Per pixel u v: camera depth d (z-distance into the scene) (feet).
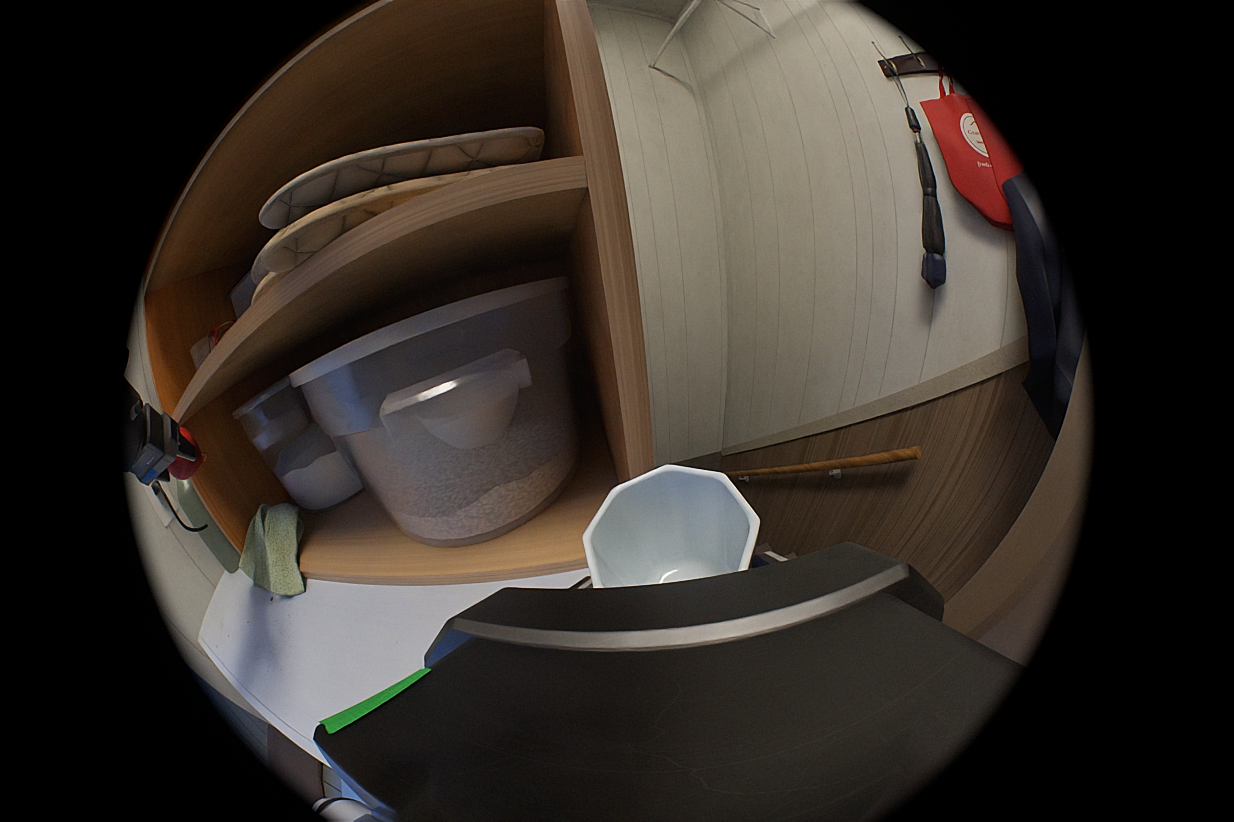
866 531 2.739
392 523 0.997
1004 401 0.797
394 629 0.631
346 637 0.557
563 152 0.605
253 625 0.389
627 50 2.429
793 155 2.281
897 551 2.156
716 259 4.931
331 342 1.846
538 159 0.547
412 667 0.527
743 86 2.148
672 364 5.868
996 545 0.753
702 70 2.565
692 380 6.121
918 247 1.342
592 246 0.500
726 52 1.801
